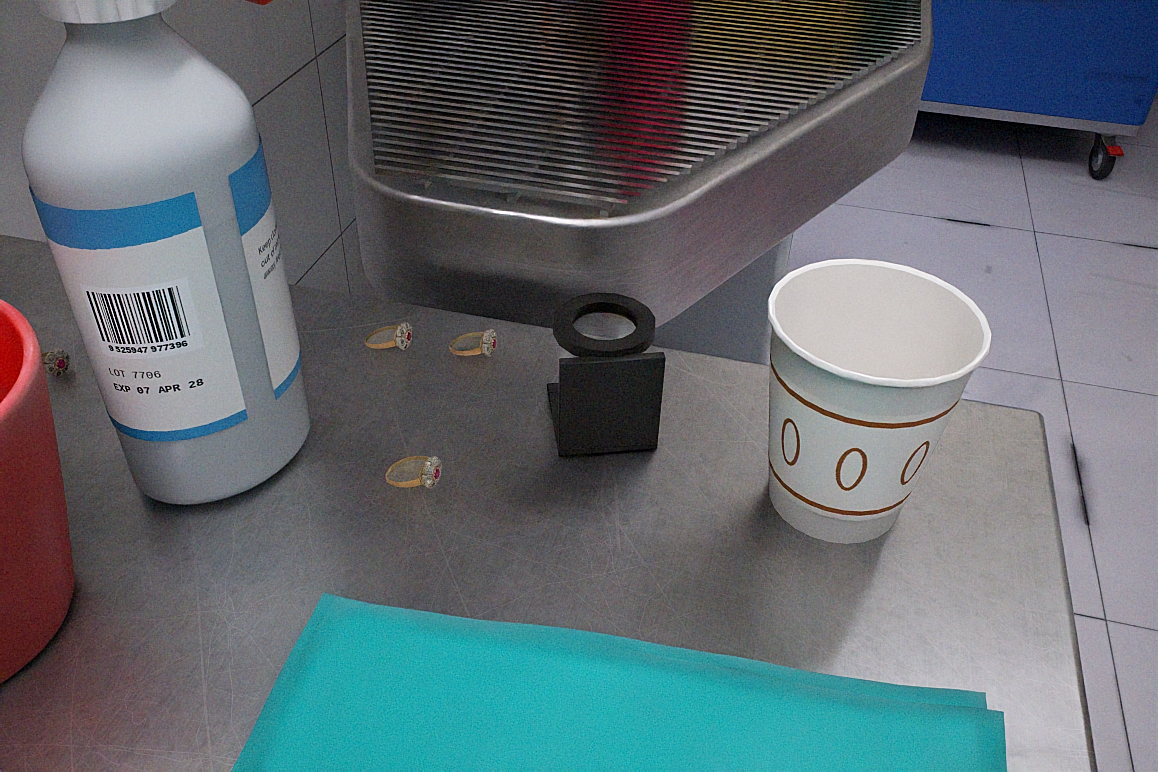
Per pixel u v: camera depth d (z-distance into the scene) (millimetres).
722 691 312
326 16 1009
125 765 293
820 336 376
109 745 298
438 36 631
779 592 350
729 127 534
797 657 328
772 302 340
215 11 829
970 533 374
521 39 630
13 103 640
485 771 290
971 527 376
